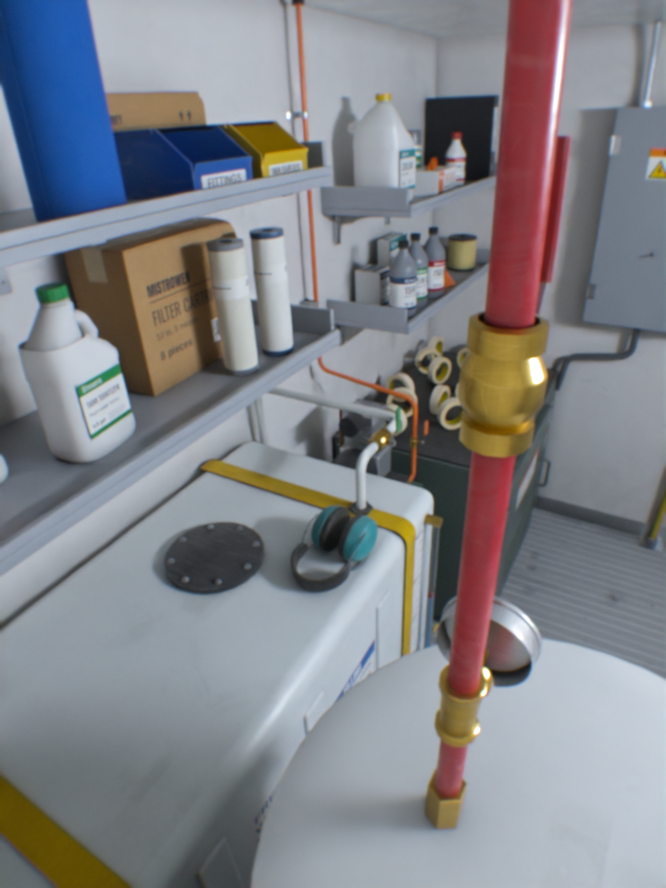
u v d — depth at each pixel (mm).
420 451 1880
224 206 823
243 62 1220
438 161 2147
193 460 1396
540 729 511
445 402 1956
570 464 2618
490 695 547
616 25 1749
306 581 1002
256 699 835
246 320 1016
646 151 1783
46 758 760
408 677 576
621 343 2247
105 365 794
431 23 1684
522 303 218
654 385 2256
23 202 875
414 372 2440
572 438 2552
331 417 1996
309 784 485
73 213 695
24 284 911
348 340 1975
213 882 735
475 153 2062
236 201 843
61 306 738
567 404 2488
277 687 853
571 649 599
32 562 1048
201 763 750
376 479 1323
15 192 860
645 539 2578
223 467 1389
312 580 999
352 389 2093
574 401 2465
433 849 428
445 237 2409
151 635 949
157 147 793
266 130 1022
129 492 1230
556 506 2762
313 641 927
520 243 206
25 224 708
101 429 808
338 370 1961
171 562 1084
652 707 523
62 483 772
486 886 402
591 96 1895
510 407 232
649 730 503
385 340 2255
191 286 1020
